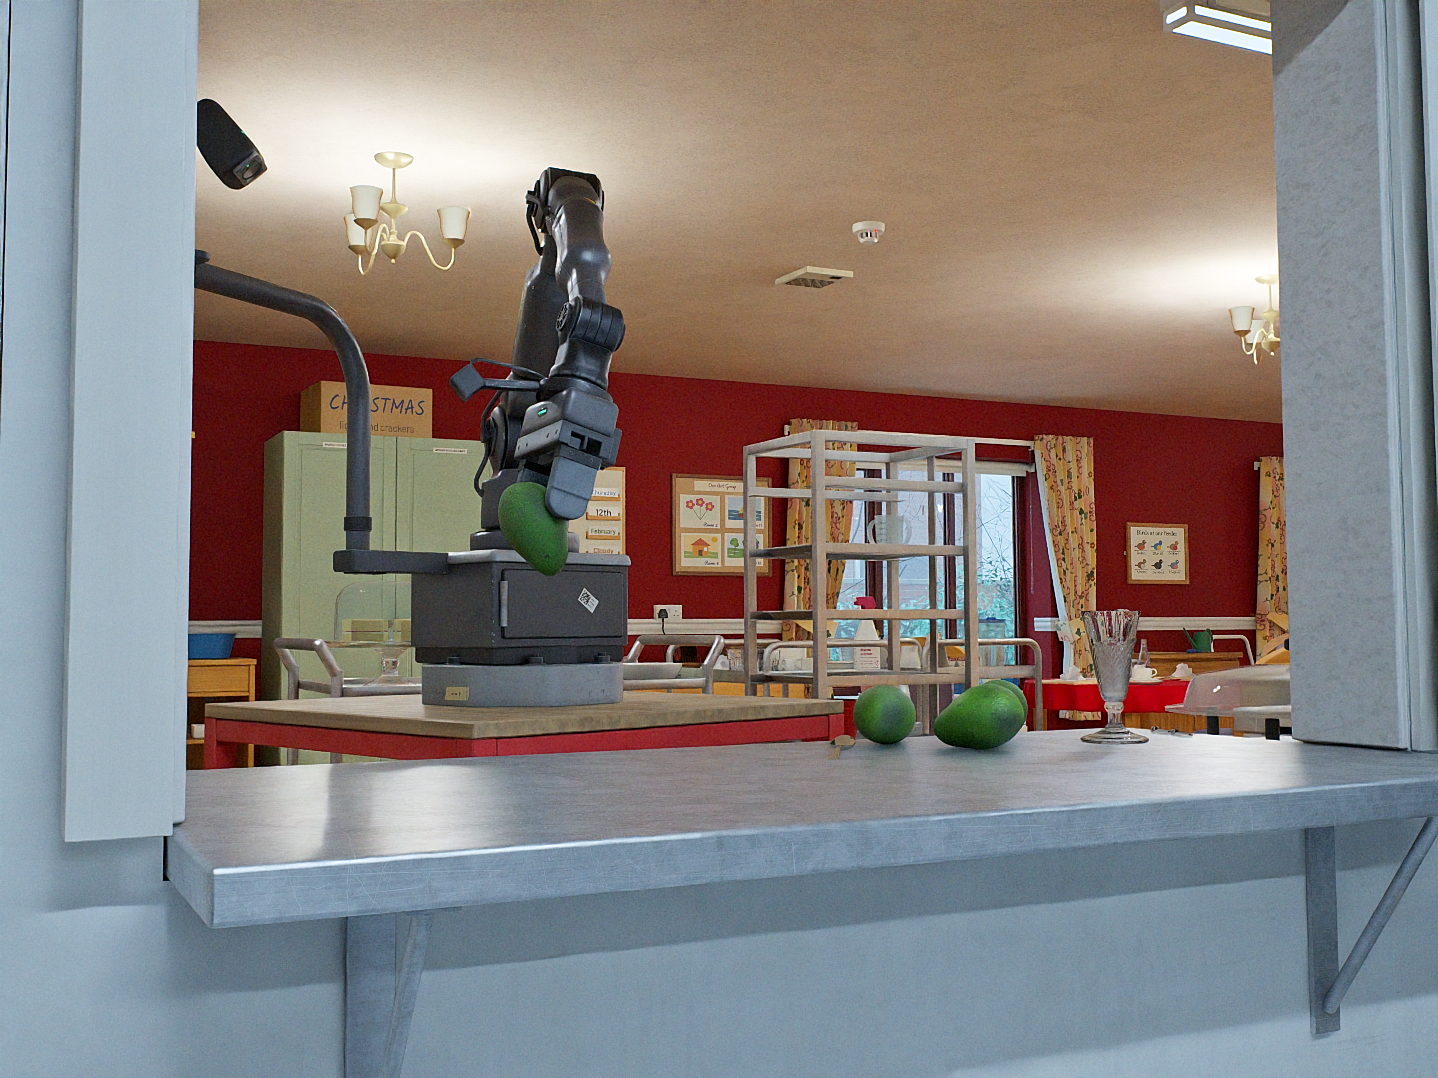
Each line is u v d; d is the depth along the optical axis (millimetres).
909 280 5776
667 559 7894
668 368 7723
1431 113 1335
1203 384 8338
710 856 842
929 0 3184
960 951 1106
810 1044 1045
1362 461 1373
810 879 1052
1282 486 9757
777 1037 1033
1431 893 1335
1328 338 1411
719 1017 1014
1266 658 4067
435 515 6842
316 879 744
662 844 829
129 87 839
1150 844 1193
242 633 6889
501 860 787
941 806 948
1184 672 7385
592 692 1702
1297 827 1048
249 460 6962
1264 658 4072
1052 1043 1138
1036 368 7785
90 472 818
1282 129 1466
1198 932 1210
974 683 3726
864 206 4750
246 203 4678
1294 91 1454
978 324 6632
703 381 8053
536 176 4414
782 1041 1035
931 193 4611
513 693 1663
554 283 1664
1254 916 1239
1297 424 1441
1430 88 1336
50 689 841
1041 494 8923
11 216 846
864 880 1072
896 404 8605
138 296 835
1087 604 9001
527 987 955
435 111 3852
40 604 841
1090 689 6756
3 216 844
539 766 1233
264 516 6931
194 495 6843
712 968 1014
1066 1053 1144
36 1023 828
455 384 1326
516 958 953
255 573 6944
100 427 822
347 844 796
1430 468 1351
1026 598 9225
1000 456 8917
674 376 7972
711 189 4555
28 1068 825
